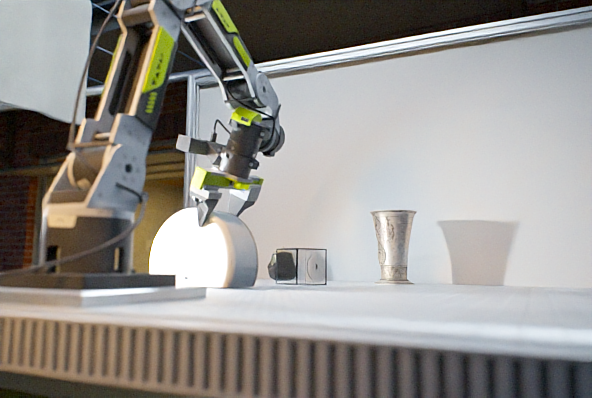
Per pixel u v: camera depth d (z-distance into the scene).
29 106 1.296
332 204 1.506
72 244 0.536
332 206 1.505
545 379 0.263
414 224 1.400
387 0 3.585
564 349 0.273
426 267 1.374
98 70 4.947
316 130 1.555
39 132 6.030
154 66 0.645
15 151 6.205
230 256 0.870
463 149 1.369
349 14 3.786
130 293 0.505
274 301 0.564
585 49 1.275
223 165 0.906
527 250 1.278
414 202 1.407
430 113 1.417
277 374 0.324
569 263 1.237
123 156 0.591
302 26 3.981
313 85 1.576
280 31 4.069
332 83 1.550
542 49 1.316
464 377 0.279
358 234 1.462
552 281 1.248
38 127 6.049
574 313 0.470
